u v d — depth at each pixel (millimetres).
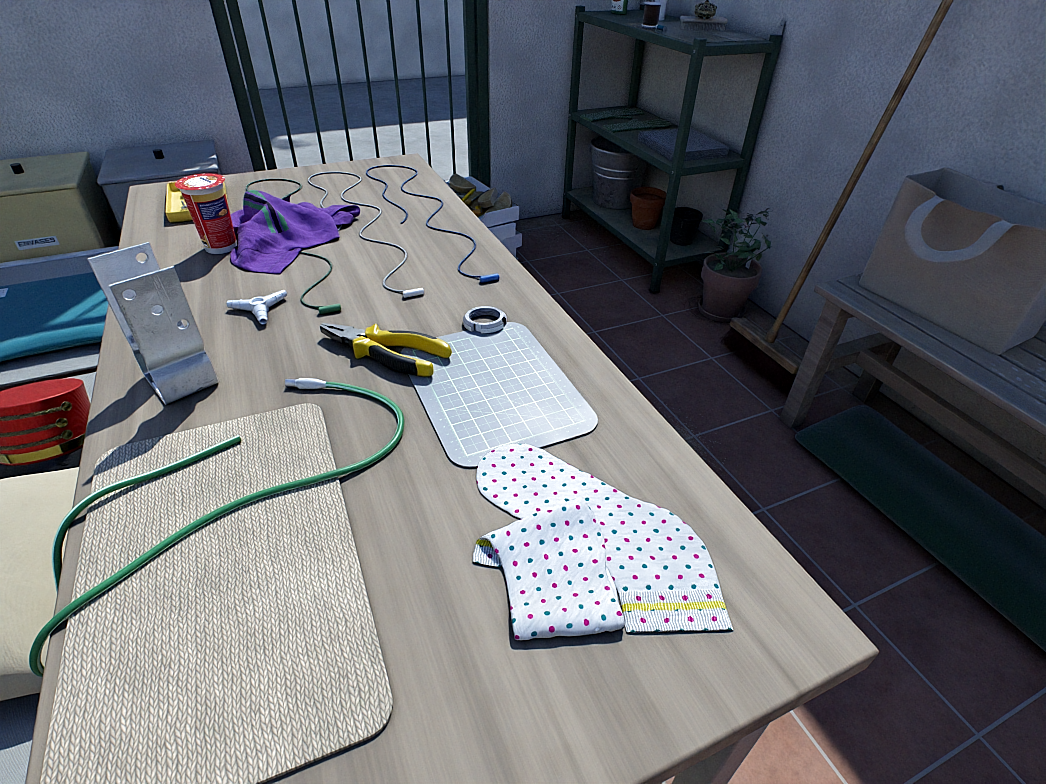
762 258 2263
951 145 1554
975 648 1256
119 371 712
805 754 1088
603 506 567
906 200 1383
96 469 584
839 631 476
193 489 568
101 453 607
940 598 1348
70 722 404
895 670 1215
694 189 2520
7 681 774
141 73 1987
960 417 1465
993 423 1630
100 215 1986
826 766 1074
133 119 2052
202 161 1964
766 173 2144
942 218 1335
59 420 1117
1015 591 1279
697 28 2067
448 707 423
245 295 856
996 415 1617
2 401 1098
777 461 1675
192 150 2048
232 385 697
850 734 1117
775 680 444
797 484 1609
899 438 1633
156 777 380
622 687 437
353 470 590
